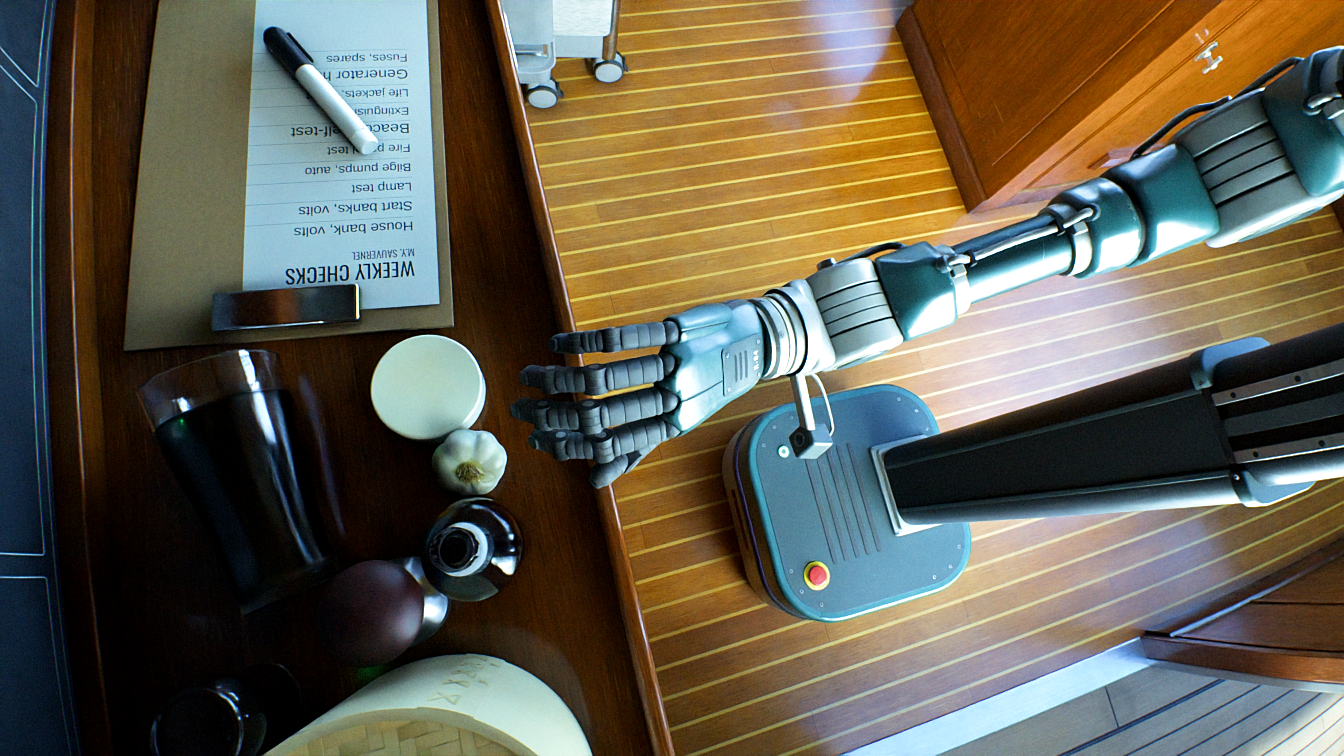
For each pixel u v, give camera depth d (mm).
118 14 530
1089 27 1260
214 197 500
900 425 1262
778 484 1194
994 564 1475
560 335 403
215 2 542
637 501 1383
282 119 525
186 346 471
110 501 439
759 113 1682
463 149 548
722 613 1353
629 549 1355
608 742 452
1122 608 1498
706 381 420
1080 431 748
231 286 486
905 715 1359
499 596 465
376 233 512
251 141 516
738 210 1600
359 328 493
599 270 1501
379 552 460
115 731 387
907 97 1774
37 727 336
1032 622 1455
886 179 1694
